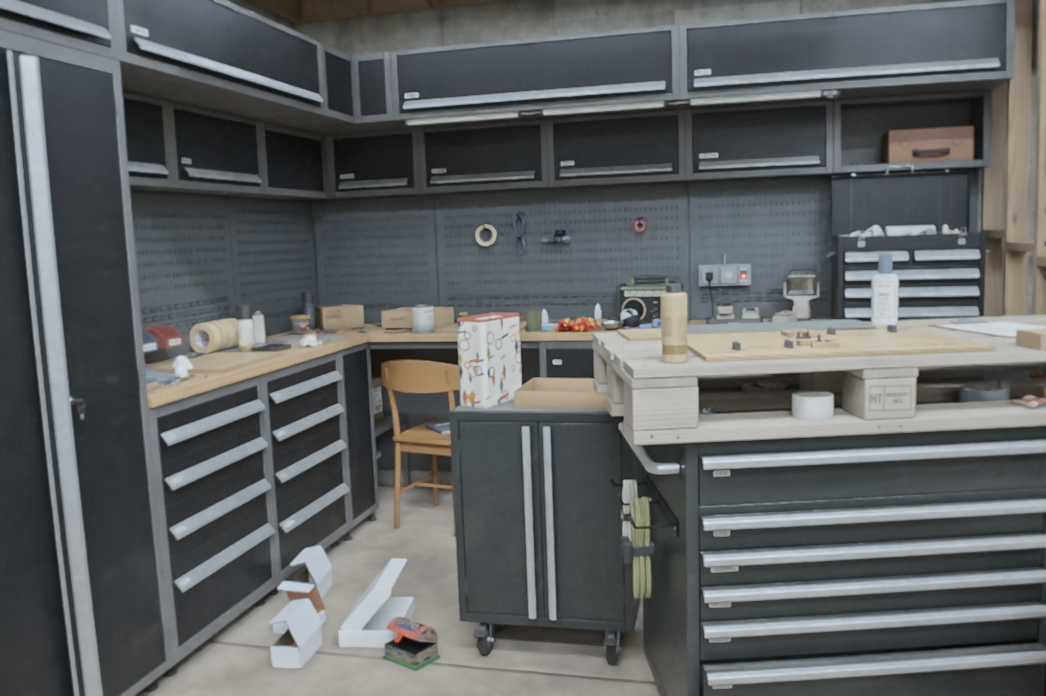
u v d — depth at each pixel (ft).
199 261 12.469
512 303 15.106
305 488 12.000
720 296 14.231
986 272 13.329
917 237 11.909
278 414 11.311
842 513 6.128
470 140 14.273
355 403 13.587
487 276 15.155
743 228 14.007
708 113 13.300
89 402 7.986
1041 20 10.494
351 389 13.451
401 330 14.151
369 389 14.106
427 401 15.950
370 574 12.044
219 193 12.585
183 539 9.337
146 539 8.745
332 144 14.867
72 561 7.709
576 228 14.669
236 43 10.381
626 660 9.334
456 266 15.270
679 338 6.131
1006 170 12.026
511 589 9.301
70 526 7.679
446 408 15.876
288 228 14.961
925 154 12.687
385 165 14.685
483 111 13.073
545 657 9.473
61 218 7.658
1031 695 6.347
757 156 13.212
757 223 13.944
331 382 12.585
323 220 15.777
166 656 9.021
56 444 7.577
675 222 14.258
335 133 14.780
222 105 11.390
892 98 12.642
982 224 13.277
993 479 6.238
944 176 12.632
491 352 9.244
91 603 7.843
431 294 15.449
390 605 10.761
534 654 9.551
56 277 7.475
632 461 9.056
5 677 6.994
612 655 9.123
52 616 7.506
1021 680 6.330
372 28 15.369
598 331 13.183
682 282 14.353
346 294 15.849
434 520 14.286
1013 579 6.222
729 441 6.131
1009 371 7.735
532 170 14.085
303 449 11.956
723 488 6.175
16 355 7.162
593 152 13.811
